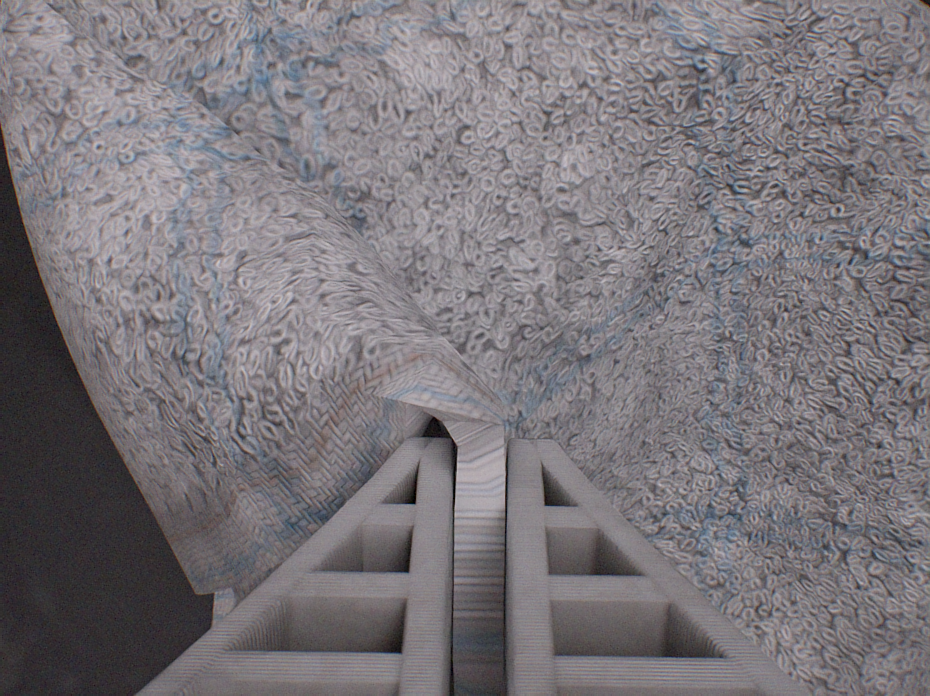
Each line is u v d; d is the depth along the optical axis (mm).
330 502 138
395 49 180
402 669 98
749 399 218
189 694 96
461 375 126
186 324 146
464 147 182
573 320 192
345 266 142
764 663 99
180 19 173
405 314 137
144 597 287
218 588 163
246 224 148
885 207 192
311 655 99
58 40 163
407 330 131
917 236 194
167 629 287
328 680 97
